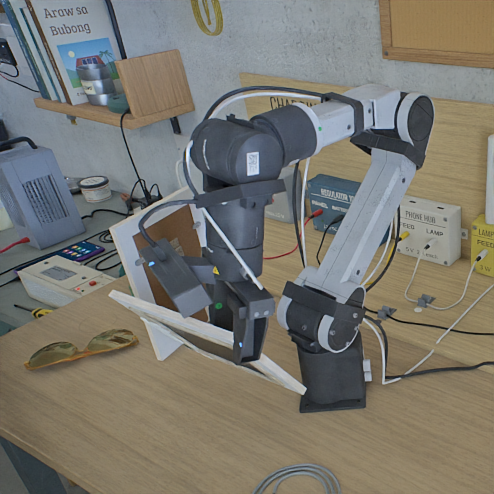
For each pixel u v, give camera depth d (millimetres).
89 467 730
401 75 1029
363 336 920
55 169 1411
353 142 770
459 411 772
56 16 1287
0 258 1406
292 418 777
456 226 1046
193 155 575
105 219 1569
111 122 1280
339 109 654
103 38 1372
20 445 789
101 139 1650
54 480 1042
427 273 1051
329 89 1080
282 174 1199
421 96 722
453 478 682
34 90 1680
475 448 718
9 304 1236
